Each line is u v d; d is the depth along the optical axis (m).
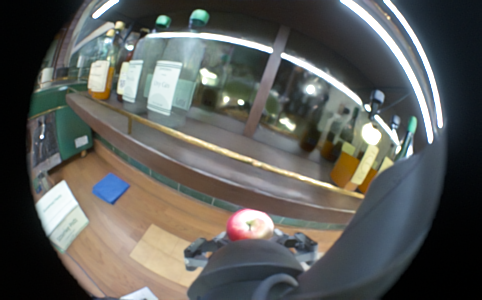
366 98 0.269
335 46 0.222
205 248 0.127
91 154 0.437
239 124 0.355
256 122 0.347
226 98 0.337
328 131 0.327
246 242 0.071
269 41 0.273
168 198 0.462
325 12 0.124
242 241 0.074
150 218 0.368
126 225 0.282
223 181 0.144
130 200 0.386
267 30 0.261
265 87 0.315
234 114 0.348
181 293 0.161
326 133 0.330
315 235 0.449
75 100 0.155
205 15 0.156
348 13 0.085
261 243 0.068
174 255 0.278
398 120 0.143
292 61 0.283
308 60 0.274
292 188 0.172
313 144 0.345
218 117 0.356
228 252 0.059
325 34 0.199
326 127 0.324
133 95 0.199
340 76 0.269
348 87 0.274
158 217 0.390
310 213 0.147
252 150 0.272
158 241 0.298
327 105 0.305
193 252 0.091
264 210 0.152
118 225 0.260
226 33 0.277
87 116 0.151
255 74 0.308
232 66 0.308
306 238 0.105
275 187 0.162
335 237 0.454
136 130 0.172
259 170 0.195
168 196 0.458
